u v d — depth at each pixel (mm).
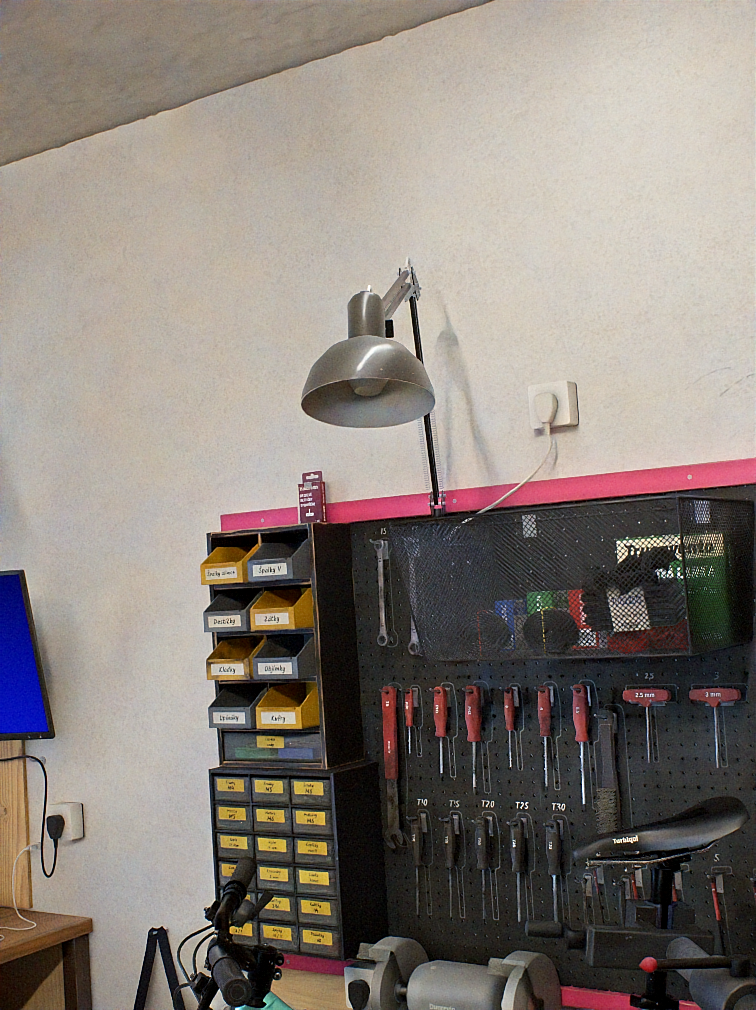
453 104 2623
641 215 2401
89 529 3162
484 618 2278
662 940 1756
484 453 2572
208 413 2962
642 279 2398
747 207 2293
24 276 3301
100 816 3127
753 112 2290
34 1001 3187
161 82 2880
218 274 2952
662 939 1756
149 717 3046
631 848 1839
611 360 2429
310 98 2819
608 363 2432
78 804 3150
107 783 3116
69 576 3197
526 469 2521
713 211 2327
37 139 3181
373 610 2683
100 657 3135
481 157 2586
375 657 2678
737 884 2262
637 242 2404
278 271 2859
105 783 3120
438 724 2542
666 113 2378
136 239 3092
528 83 2532
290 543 2754
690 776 2311
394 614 2655
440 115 2639
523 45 2539
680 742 2322
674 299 2364
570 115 2482
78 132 3148
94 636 3147
